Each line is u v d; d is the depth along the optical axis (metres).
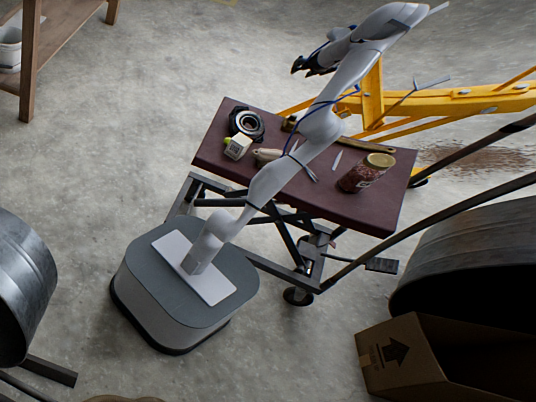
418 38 3.148
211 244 1.605
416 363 1.683
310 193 1.593
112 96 2.863
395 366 1.745
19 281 1.486
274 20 3.402
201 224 1.922
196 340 1.803
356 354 1.916
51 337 1.943
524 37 3.026
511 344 1.760
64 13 3.011
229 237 1.514
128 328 1.971
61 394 1.808
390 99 2.112
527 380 1.718
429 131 2.676
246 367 1.877
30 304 1.517
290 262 2.174
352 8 3.415
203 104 2.834
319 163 1.678
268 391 1.820
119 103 2.825
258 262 1.952
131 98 2.854
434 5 3.311
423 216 2.337
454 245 1.772
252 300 2.055
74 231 2.263
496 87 2.083
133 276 1.791
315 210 1.576
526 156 2.531
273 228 2.289
